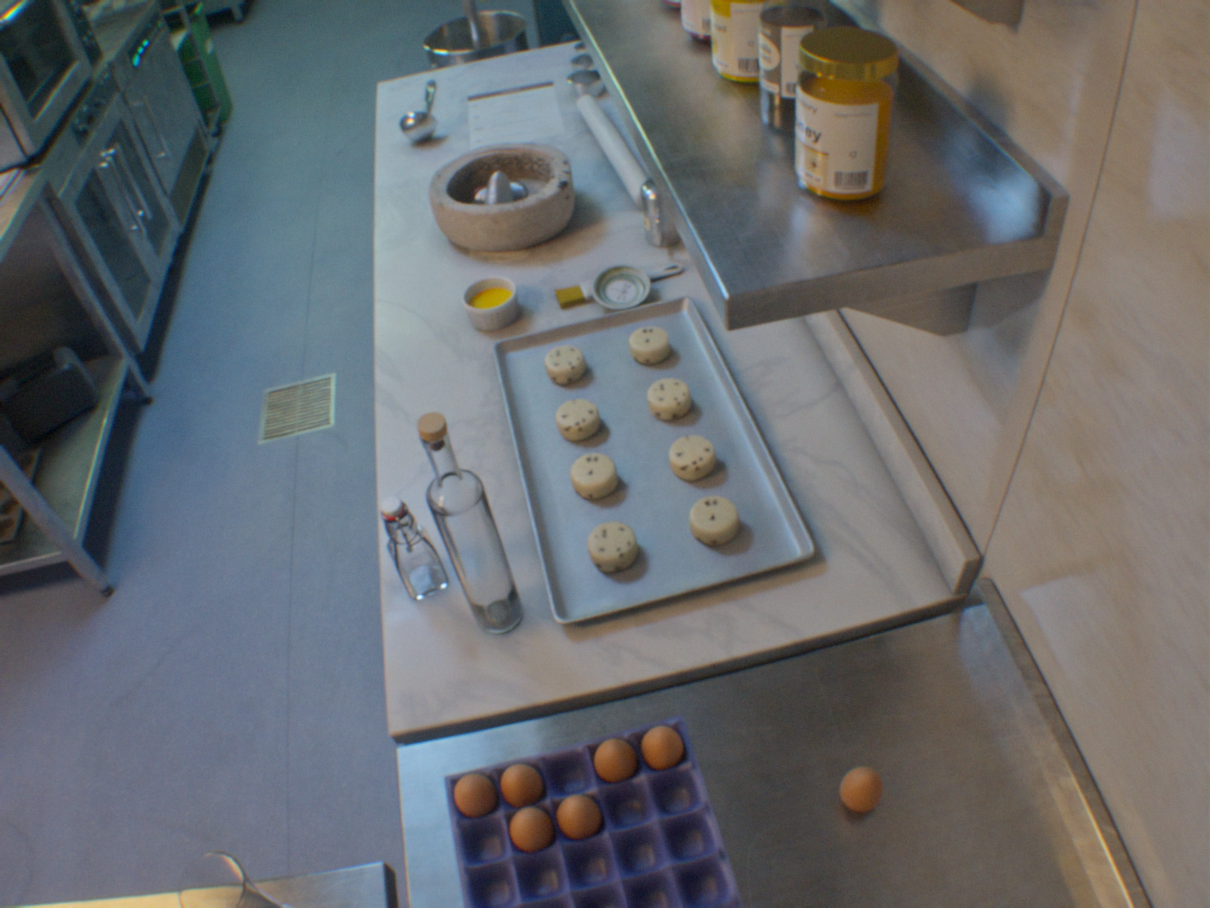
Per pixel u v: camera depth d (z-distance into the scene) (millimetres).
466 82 2115
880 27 892
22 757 1963
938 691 926
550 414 1281
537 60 2156
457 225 1530
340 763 1903
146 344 3075
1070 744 801
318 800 1845
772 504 1126
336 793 1854
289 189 3713
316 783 1873
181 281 3332
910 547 1058
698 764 908
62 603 2293
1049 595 822
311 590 2239
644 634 1023
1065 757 793
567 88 2017
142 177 3062
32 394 2359
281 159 3934
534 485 1192
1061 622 806
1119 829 735
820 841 835
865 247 685
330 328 2979
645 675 987
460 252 1592
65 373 2397
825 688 948
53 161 2319
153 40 3268
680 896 793
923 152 777
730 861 833
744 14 835
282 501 2462
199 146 3767
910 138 796
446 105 2035
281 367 2870
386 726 1956
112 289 2627
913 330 1027
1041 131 661
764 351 1322
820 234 702
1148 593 650
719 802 877
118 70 2882
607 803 872
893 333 1090
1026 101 669
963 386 928
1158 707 654
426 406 1325
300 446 2604
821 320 1277
